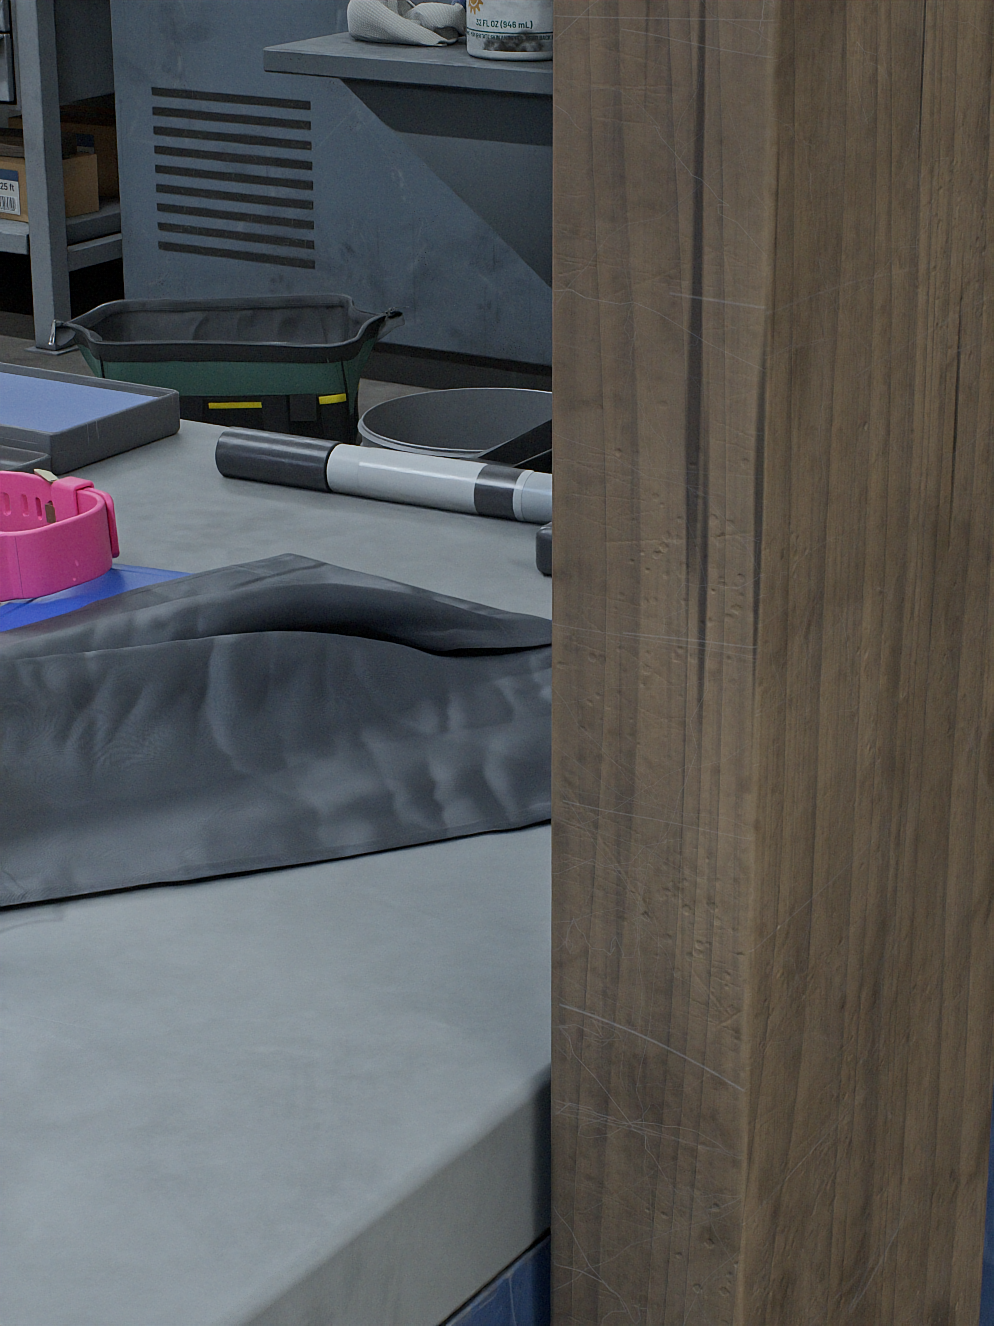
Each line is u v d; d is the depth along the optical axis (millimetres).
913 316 543
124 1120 557
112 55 5366
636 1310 568
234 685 744
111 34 5353
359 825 692
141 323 4604
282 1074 575
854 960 574
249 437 986
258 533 931
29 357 5264
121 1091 569
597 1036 554
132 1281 502
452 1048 586
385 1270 532
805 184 493
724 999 535
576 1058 558
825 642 534
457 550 912
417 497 955
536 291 4809
